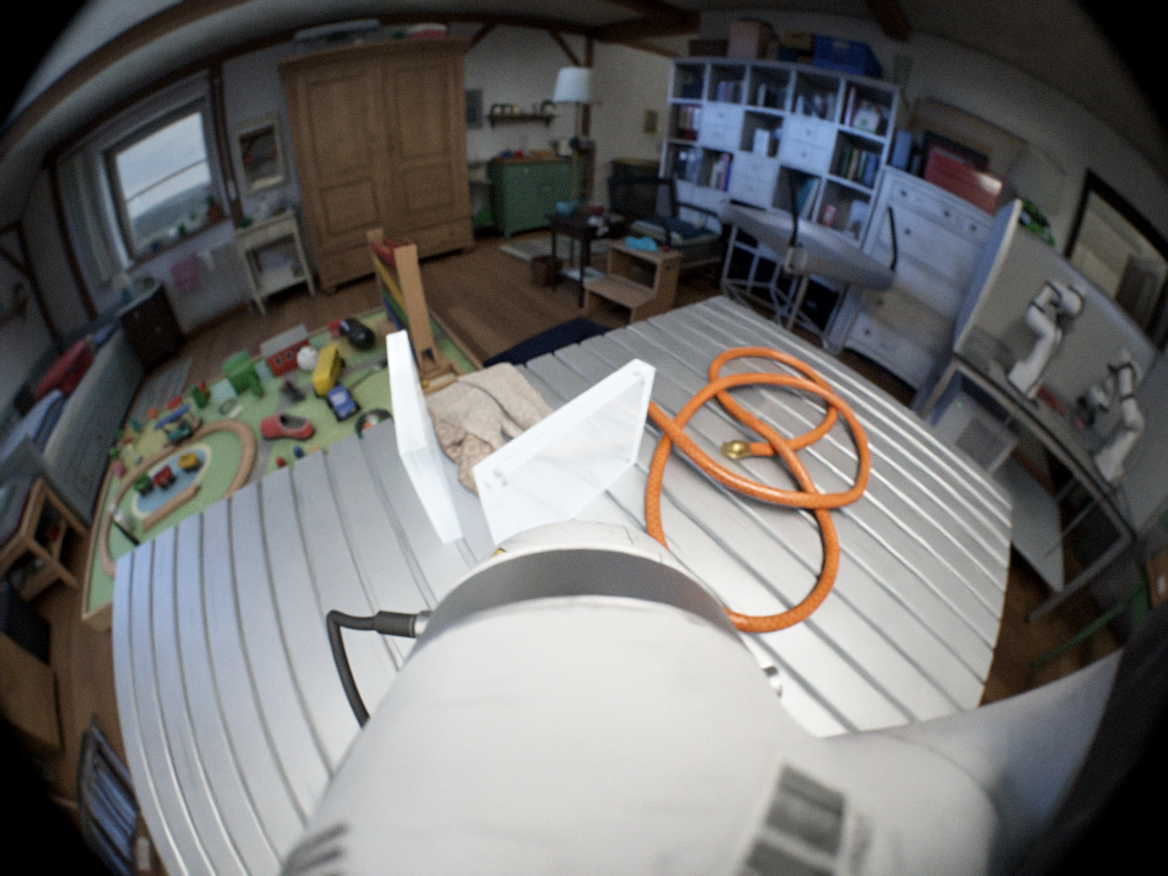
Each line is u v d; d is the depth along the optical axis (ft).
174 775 0.291
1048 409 2.276
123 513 1.517
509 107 9.361
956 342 3.066
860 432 1.429
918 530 1.114
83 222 2.542
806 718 0.694
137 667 0.474
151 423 2.456
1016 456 5.064
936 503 1.227
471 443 1.306
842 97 4.509
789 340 2.126
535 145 11.120
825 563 1.016
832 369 1.938
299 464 1.240
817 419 1.580
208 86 3.601
